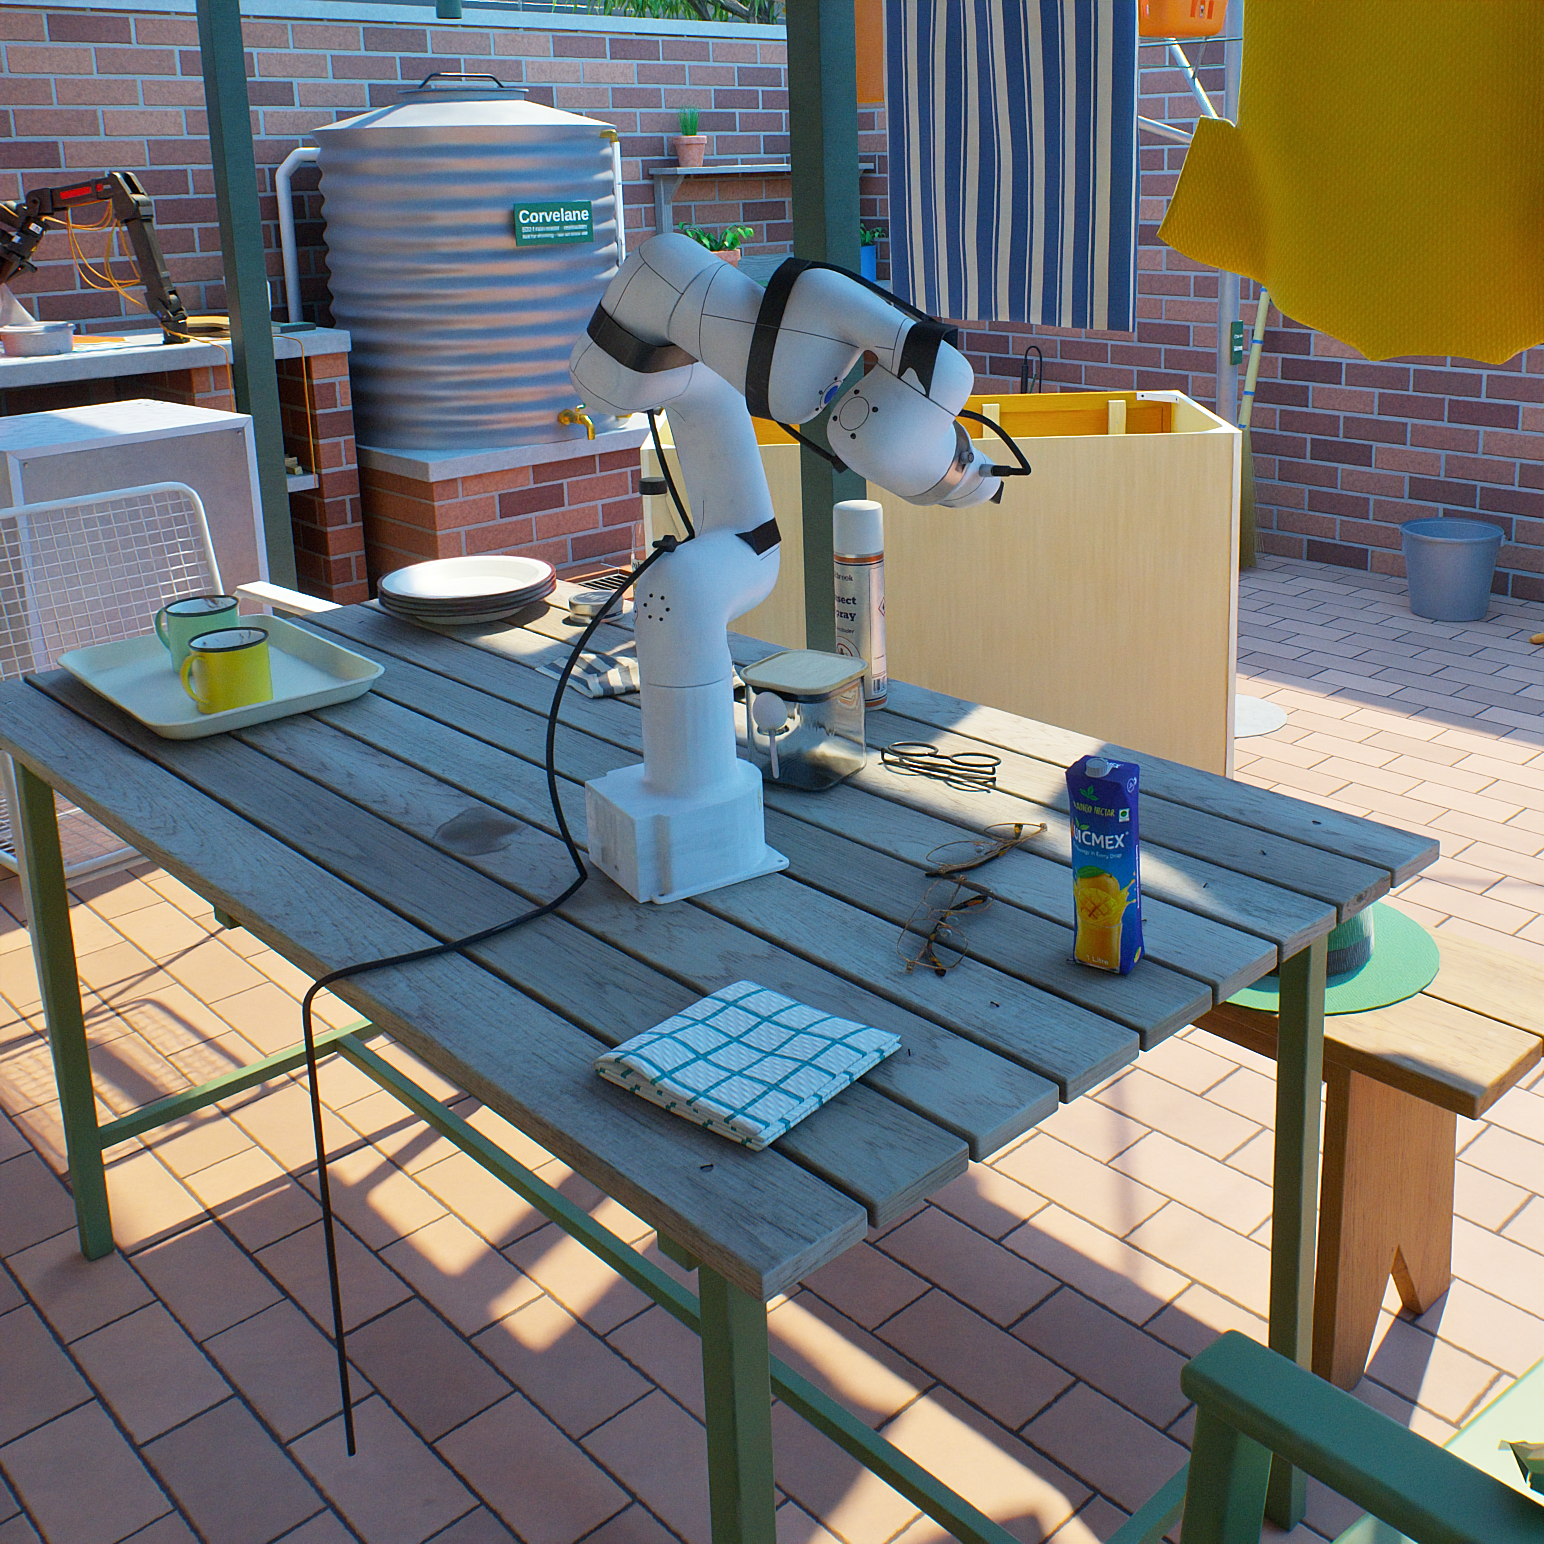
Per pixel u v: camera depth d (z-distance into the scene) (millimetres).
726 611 1380
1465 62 1780
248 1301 1967
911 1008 1184
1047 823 1498
